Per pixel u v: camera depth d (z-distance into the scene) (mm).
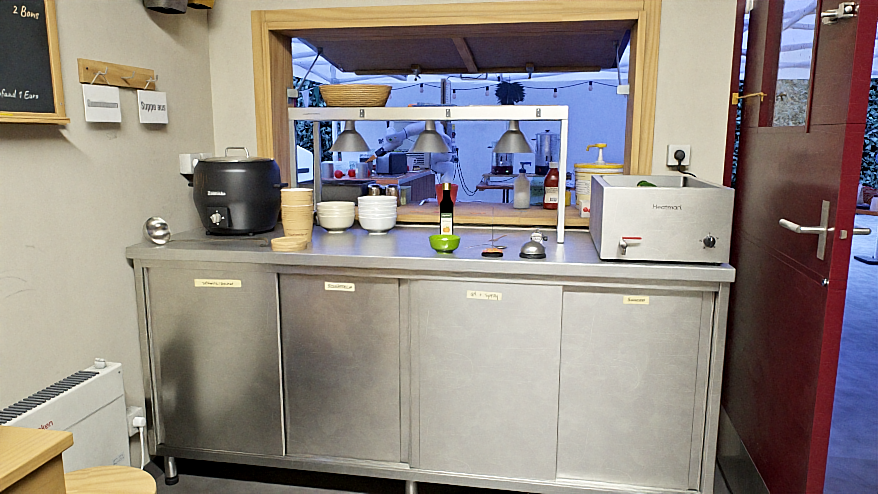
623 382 1978
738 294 2269
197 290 2156
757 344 2020
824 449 1549
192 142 2554
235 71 2651
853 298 5010
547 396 2000
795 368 1678
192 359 2205
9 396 1717
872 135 10100
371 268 2025
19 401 1706
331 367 2147
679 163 2337
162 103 2287
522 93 6655
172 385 2237
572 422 2029
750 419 2064
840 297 1484
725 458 2356
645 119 2382
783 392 1763
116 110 2047
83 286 1978
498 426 2047
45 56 1786
